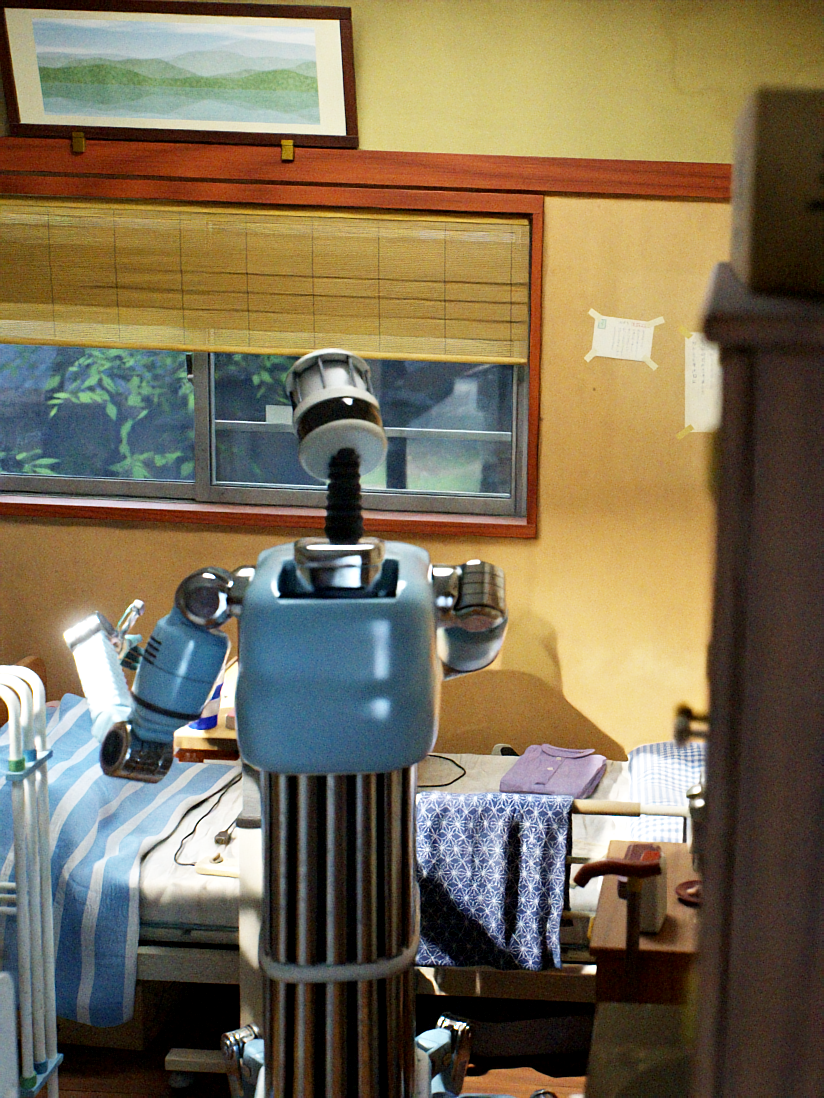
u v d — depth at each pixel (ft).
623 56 12.061
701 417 12.510
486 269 12.410
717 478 3.131
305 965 7.608
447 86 12.141
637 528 12.683
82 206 12.413
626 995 7.923
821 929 3.279
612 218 12.271
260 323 12.583
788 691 3.194
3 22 11.854
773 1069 3.335
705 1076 3.347
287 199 12.268
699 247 12.288
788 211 3.676
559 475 12.630
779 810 3.237
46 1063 9.155
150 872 10.326
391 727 7.400
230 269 12.475
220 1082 10.156
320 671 7.340
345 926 7.606
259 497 12.952
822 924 3.277
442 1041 9.243
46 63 11.995
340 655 7.344
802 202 3.672
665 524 12.670
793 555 3.146
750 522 3.137
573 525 12.695
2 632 13.002
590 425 12.553
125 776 8.003
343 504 7.999
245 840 9.608
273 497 12.948
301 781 7.454
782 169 3.659
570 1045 10.568
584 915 9.791
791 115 3.638
